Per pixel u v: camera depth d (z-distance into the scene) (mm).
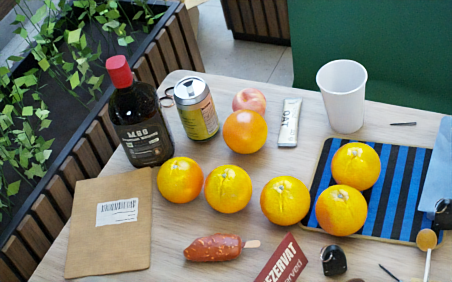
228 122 1144
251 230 1065
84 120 1358
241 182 1055
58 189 1276
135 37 1492
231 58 2524
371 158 1027
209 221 1094
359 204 976
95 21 1704
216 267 1030
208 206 1115
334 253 934
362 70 1109
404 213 1021
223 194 1047
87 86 1527
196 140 1208
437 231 986
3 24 2869
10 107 1248
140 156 1166
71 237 1123
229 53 2546
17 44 2898
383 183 1069
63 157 1296
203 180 1111
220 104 1278
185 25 1598
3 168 1398
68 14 1668
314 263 999
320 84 1128
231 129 1134
